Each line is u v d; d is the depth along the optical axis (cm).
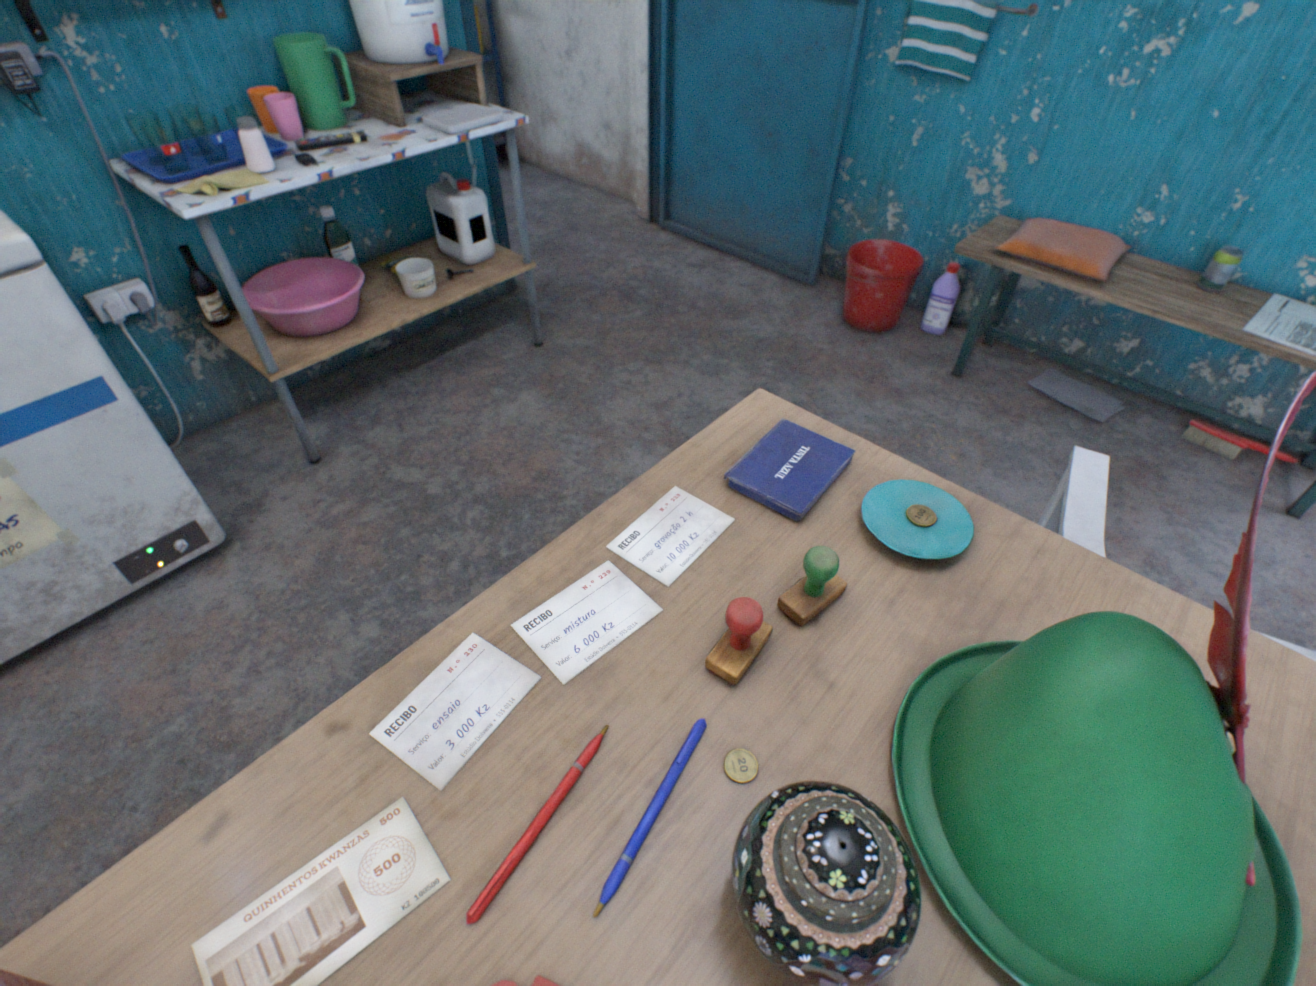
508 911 39.3
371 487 192.1
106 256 170.5
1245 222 191.4
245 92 176.1
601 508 62.9
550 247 304.4
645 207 325.8
